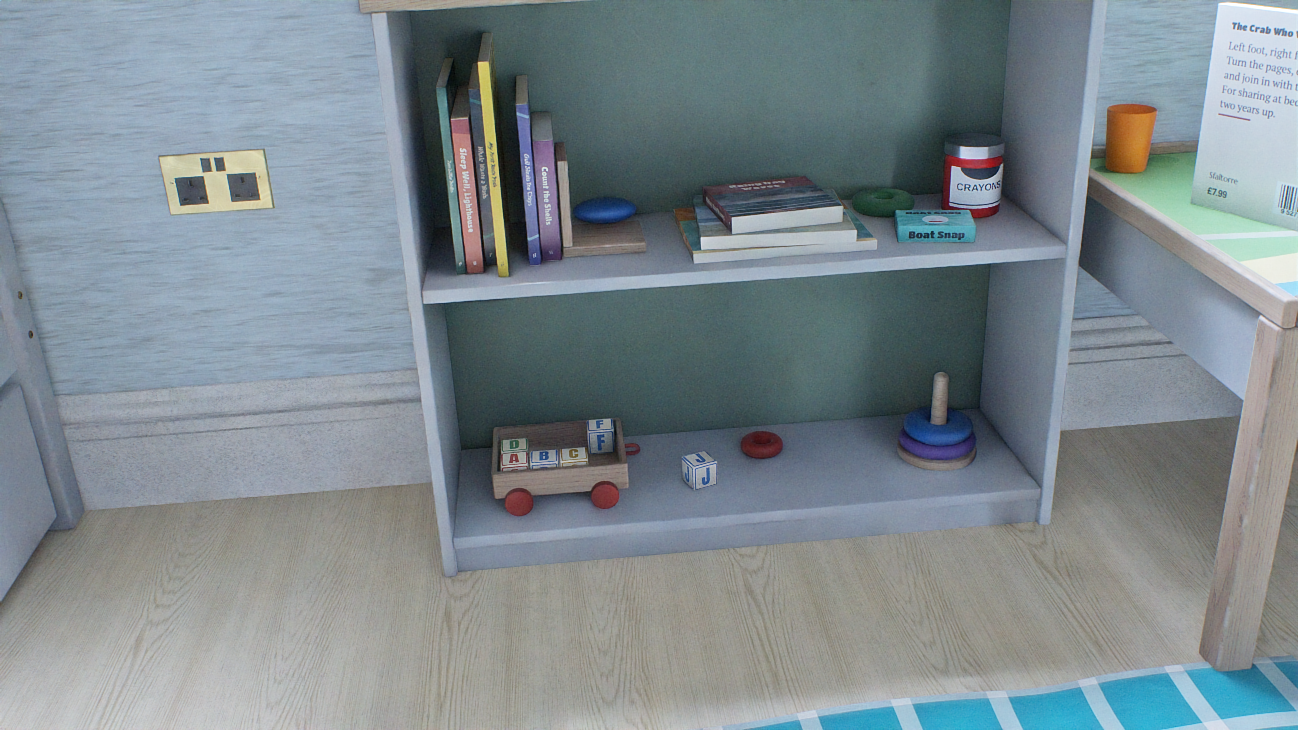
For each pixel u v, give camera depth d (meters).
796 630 1.558
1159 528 1.734
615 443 1.849
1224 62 1.496
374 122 1.721
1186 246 1.433
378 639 1.577
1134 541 1.707
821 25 1.693
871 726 1.377
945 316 1.894
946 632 1.541
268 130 1.712
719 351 1.884
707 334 1.870
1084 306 1.941
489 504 1.756
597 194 1.764
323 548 1.781
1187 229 1.456
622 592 1.649
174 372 1.847
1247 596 1.396
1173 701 1.392
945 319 1.896
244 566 1.746
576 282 1.541
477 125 1.523
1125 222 1.608
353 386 1.875
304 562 1.749
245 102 1.693
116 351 1.825
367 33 1.671
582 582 1.675
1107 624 1.541
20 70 1.648
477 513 1.735
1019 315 1.765
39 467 1.775
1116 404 2.000
